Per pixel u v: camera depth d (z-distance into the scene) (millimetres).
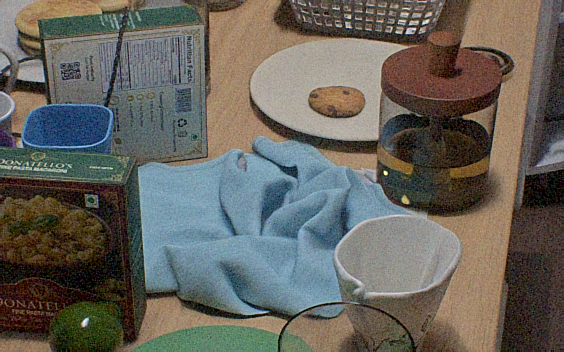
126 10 961
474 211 965
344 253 783
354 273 796
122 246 782
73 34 939
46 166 773
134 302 809
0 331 833
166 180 989
